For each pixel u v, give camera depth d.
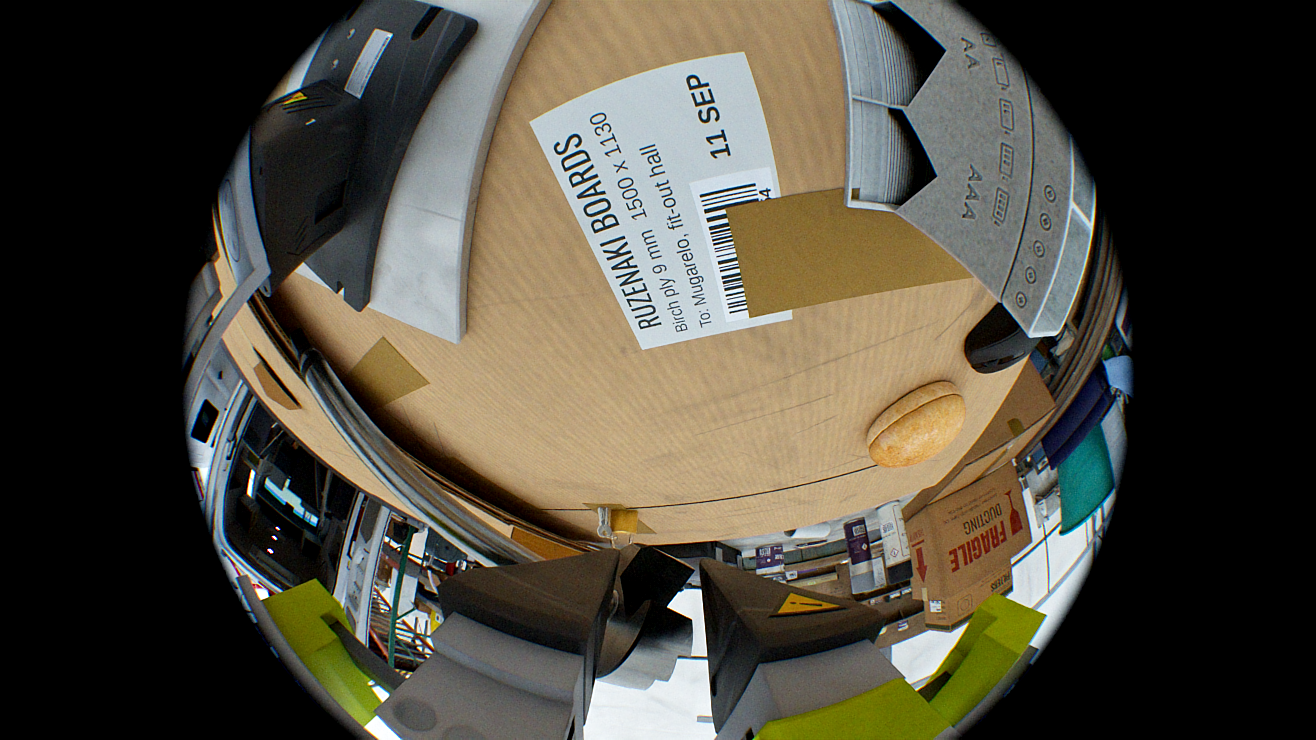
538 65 0.063
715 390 0.194
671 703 1.732
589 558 0.071
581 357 0.177
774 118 0.078
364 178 0.066
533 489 0.374
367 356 0.185
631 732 1.498
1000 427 0.342
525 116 0.079
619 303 0.147
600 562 0.069
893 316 0.139
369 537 1.352
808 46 0.051
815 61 0.055
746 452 0.258
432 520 0.063
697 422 0.223
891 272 0.118
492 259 0.128
